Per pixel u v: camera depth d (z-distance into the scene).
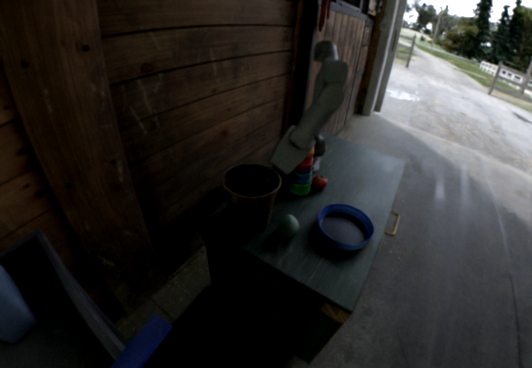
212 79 0.923
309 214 0.809
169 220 1.034
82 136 0.573
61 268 0.273
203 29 0.779
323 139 0.955
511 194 1.962
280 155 0.659
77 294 0.249
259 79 1.180
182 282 1.160
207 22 0.778
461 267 1.271
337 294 0.578
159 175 0.893
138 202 0.830
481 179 2.146
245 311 0.922
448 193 1.899
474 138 3.115
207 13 0.759
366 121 3.072
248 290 0.808
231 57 0.956
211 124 1.027
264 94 1.270
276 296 0.720
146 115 0.745
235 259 0.733
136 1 0.548
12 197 0.472
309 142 0.655
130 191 0.781
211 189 1.211
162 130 0.825
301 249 0.691
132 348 0.181
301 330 0.743
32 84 0.418
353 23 1.749
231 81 1.019
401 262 1.314
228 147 1.196
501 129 3.808
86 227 0.676
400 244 1.426
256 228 0.712
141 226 0.880
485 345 0.871
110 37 0.542
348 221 0.784
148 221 0.936
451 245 1.419
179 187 1.013
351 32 1.785
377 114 3.358
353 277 0.619
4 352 0.195
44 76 0.433
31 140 0.462
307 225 0.768
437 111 3.985
